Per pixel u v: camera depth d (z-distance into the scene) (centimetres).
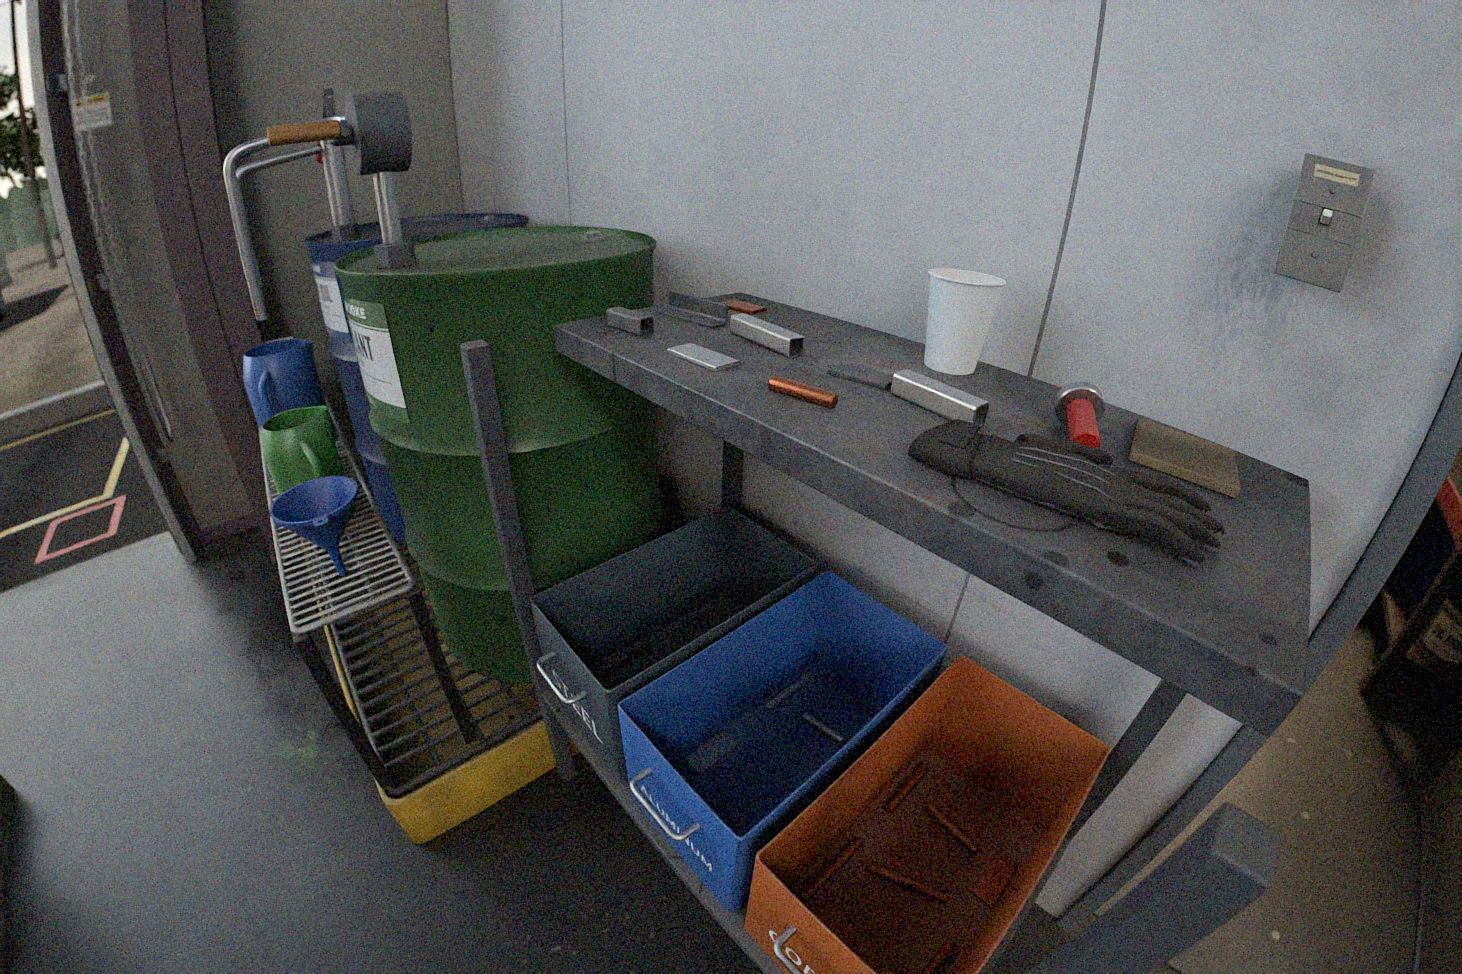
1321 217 36.6
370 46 154.5
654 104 104.6
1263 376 48.5
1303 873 86.7
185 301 129.1
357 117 70.1
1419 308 35.1
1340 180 34.7
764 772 88.0
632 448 105.9
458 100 177.0
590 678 76.7
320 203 166.1
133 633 136.2
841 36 71.4
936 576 90.4
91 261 123.0
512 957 83.9
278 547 89.6
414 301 76.1
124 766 99.7
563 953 85.5
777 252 94.2
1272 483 44.1
